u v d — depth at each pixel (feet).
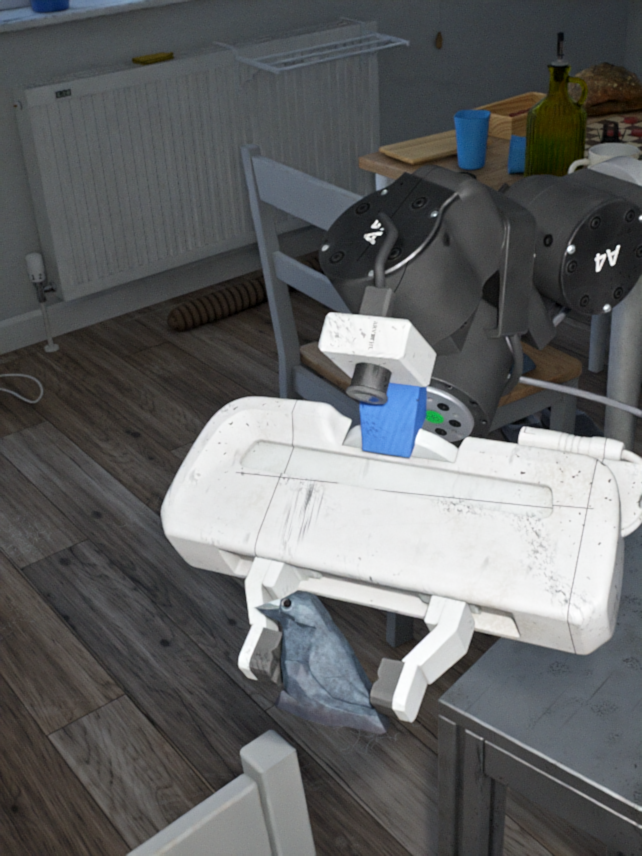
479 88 12.948
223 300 10.639
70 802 5.590
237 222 10.955
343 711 1.364
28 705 6.218
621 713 2.535
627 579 2.960
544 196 1.630
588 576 1.311
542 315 1.643
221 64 10.159
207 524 1.531
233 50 10.132
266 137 10.782
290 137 10.967
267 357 9.964
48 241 9.877
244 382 9.556
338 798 5.519
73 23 9.595
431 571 1.380
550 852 5.174
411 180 1.524
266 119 10.701
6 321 10.258
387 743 5.822
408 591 1.466
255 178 5.980
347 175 11.640
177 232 10.584
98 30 9.761
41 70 9.577
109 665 6.473
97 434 8.895
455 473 1.470
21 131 9.475
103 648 6.608
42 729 6.048
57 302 10.545
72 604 6.993
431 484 1.471
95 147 9.687
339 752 5.785
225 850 2.094
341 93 11.149
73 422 9.093
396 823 5.365
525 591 1.324
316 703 1.367
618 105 7.536
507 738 2.494
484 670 2.683
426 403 1.480
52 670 6.462
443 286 1.468
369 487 1.498
